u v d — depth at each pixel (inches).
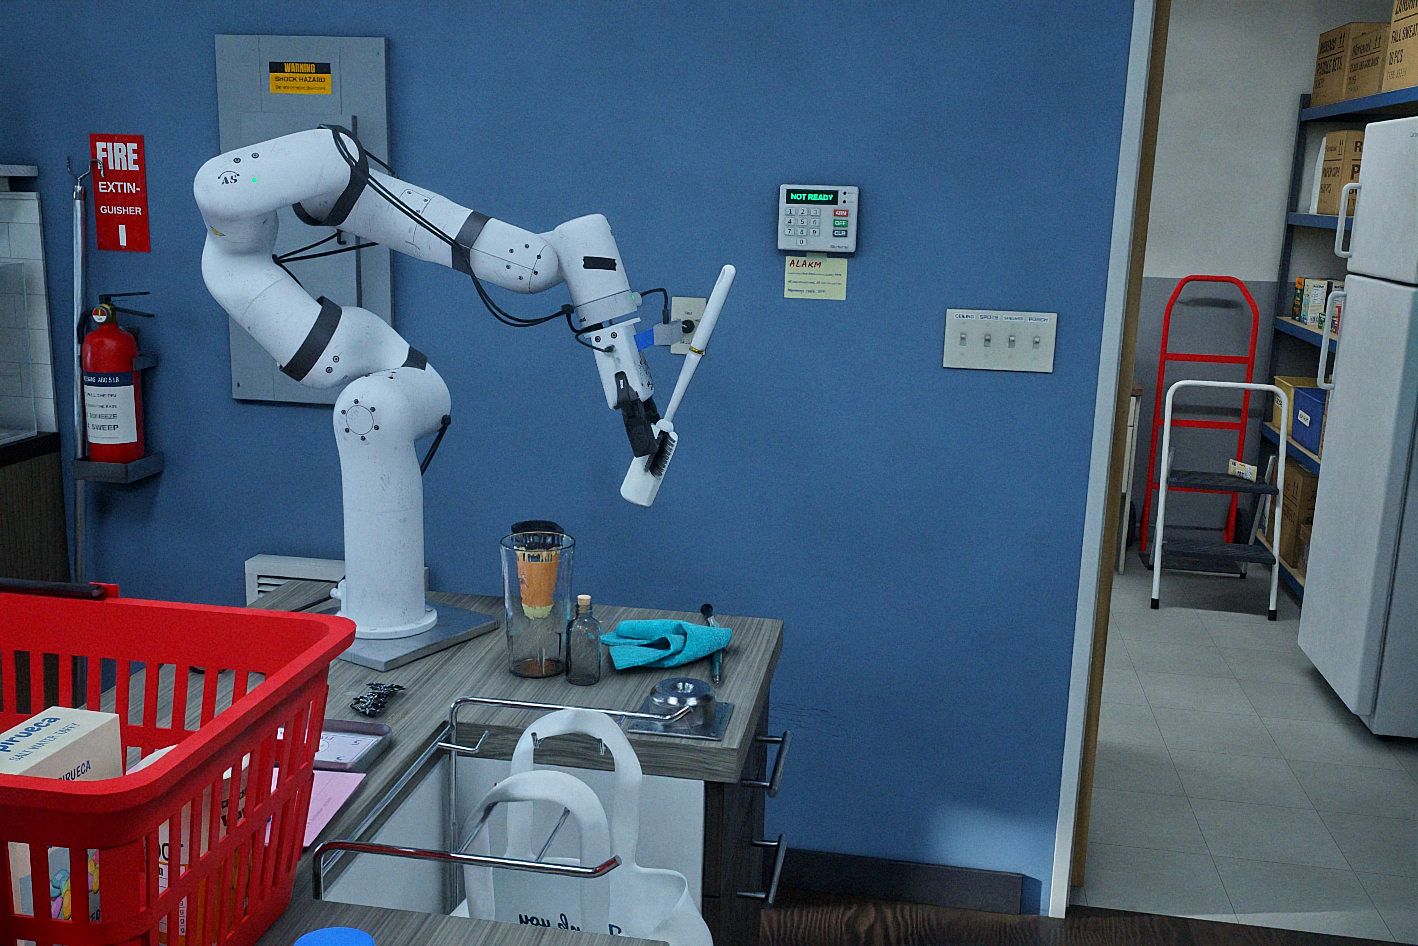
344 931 28.11
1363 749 146.49
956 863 111.34
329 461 113.33
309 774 40.88
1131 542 223.33
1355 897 115.58
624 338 66.18
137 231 111.83
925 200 100.76
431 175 106.73
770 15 99.88
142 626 42.54
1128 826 126.97
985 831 110.33
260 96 106.98
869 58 99.33
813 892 113.40
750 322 104.88
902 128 99.96
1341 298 203.10
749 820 65.24
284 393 111.92
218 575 117.33
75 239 111.24
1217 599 198.75
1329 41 200.90
